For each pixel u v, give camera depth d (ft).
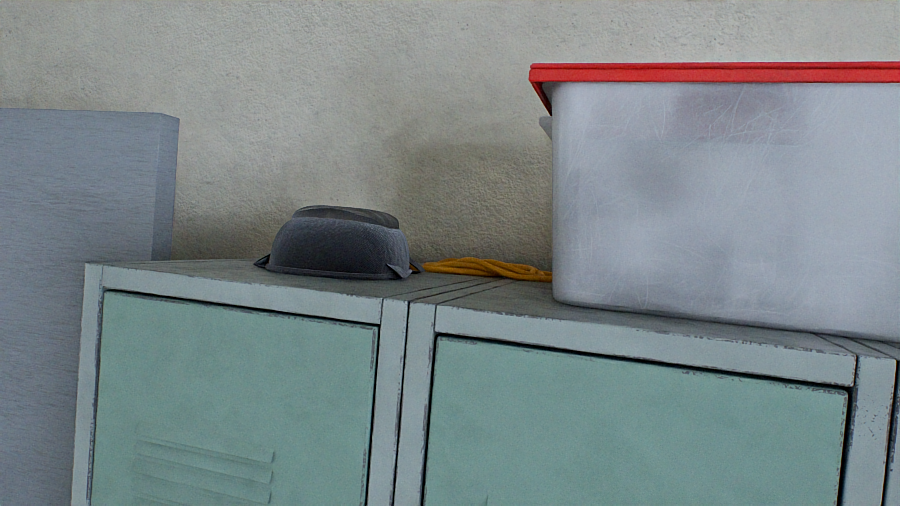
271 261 1.894
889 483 1.114
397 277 1.943
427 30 3.115
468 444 1.352
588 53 2.880
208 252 3.522
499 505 1.325
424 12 3.119
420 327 1.383
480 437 1.343
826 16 2.584
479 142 3.042
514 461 1.321
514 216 2.992
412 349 1.389
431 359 1.382
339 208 1.966
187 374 1.576
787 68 1.327
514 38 2.985
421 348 1.383
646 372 1.238
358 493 1.433
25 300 2.974
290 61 3.352
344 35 3.254
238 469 1.524
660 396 1.230
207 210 3.521
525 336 1.311
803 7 2.610
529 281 2.388
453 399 1.361
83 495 1.684
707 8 2.723
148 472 1.603
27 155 2.959
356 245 1.839
